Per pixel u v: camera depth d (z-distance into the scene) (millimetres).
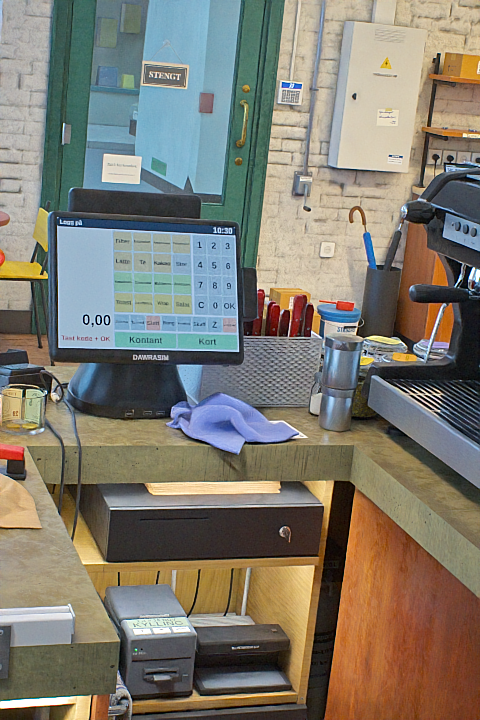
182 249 2400
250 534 2392
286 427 2409
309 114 7302
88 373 2432
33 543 1808
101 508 2360
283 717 2524
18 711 1790
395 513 2233
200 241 2414
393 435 2490
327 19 7191
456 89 7534
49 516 1910
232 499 2403
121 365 2407
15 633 1505
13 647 1509
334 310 7438
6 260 6994
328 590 2843
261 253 7432
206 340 2387
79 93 6878
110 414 2407
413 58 7240
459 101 7564
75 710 1604
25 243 7001
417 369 2501
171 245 2394
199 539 2362
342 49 7231
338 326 7357
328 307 7505
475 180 2415
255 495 2436
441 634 2071
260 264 7452
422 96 7485
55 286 2313
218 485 2420
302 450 2375
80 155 6967
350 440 2430
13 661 1514
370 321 7536
